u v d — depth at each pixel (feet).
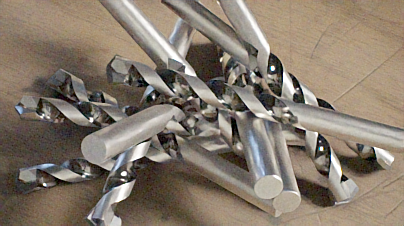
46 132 1.347
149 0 1.572
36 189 1.254
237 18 1.264
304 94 1.299
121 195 1.115
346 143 1.311
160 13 1.549
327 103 1.316
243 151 1.243
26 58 1.455
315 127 1.177
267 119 1.186
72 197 1.266
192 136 1.310
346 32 1.544
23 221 1.233
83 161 1.269
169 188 1.287
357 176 1.321
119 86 1.422
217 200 1.277
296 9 1.579
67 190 1.274
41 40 1.486
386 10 1.594
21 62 1.448
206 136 1.277
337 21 1.563
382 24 1.566
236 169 1.210
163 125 1.147
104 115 1.236
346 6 1.594
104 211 1.093
